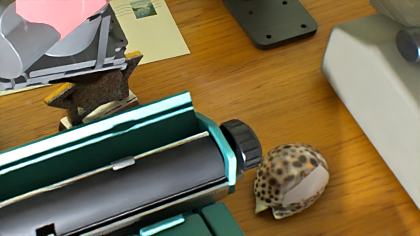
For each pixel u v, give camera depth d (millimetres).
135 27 826
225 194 598
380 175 699
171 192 568
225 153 564
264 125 739
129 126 583
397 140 654
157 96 767
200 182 574
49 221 543
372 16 696
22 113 760
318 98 757
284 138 729
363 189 691
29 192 546
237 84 772
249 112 750
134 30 823
